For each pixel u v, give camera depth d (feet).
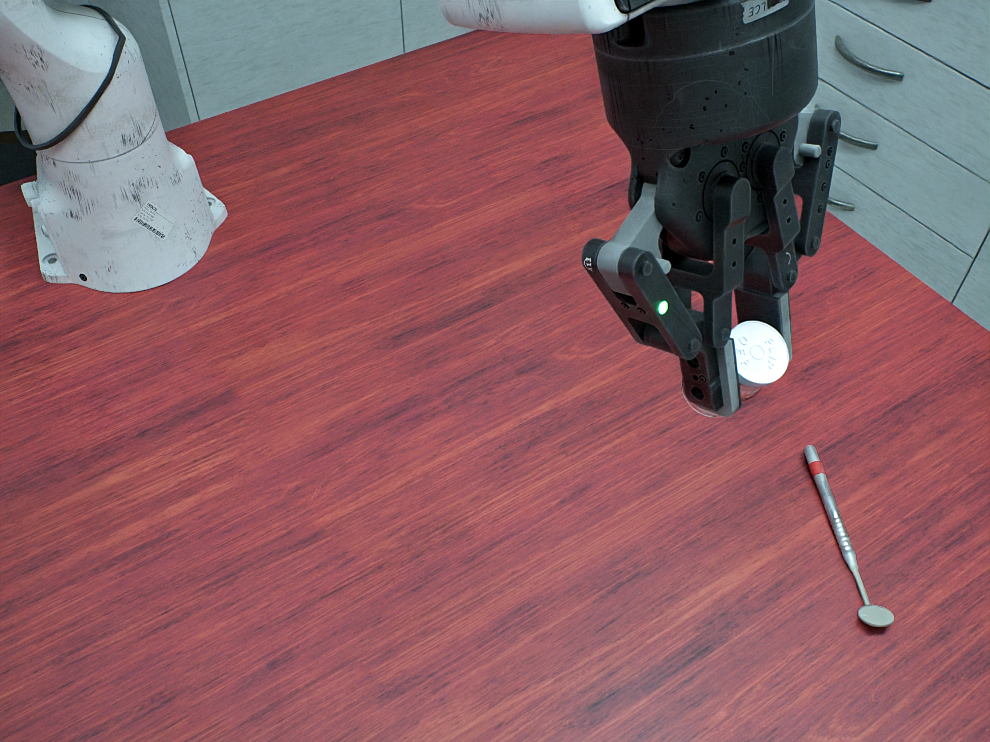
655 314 1.130
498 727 2.150
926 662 2.260
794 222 1.246
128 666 2.235
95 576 2.386
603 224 3.275
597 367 2.852
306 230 3.239
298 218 3.279
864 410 2.755
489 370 2.840
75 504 2.522
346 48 6.385
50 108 2.584
